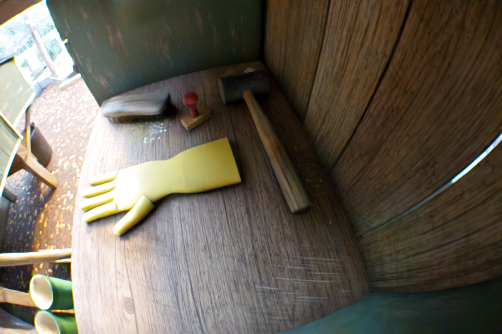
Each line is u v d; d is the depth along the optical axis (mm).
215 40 422
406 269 156
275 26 364
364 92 190
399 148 158
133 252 249
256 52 479
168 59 430
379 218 206
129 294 214
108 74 397
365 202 233
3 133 416
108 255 243
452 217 99
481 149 66
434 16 66
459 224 90
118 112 357
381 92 162
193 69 478
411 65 113
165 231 268
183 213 283
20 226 691
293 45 319
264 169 319
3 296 212
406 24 97
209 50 442
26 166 613
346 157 261
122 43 346
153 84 468
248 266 242
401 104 141
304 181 306
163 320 198
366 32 149
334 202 285
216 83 449
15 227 680
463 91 71
